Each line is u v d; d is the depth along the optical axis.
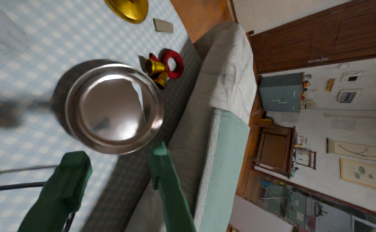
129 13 0.216
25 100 0.151
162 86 0.283
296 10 1.312
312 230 3.532
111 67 0.198
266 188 4.615
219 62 0.304
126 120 0.239
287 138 2.551
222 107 0.257
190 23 1.093
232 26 0.365
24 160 0.154
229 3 1.544
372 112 2.417
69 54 0.176
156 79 0.258
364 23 1.563
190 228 0.076
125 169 0.247
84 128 0.191
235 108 0.302
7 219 0.149
